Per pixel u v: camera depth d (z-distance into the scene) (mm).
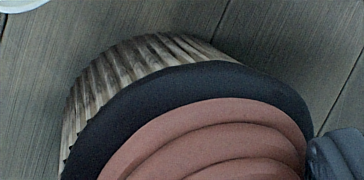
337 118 164
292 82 149
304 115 106
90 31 118
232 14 130
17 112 122
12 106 121
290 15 136
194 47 116
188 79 91
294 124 104
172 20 125
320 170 89
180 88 91
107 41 121
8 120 122
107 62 115
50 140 130
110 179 91
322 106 159
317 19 140
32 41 114
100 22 118
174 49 110
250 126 94
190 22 127
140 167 89
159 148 91
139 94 91
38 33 114
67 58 120
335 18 142
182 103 92
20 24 111
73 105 114
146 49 111
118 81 104
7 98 119
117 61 111
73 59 121
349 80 157
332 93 157
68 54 119
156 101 91
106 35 120
